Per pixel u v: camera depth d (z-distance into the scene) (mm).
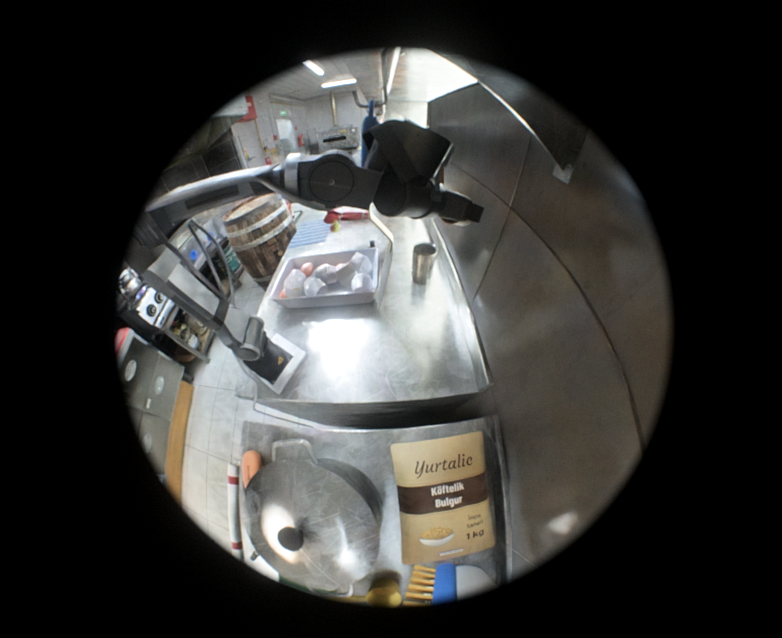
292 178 131
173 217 104
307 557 130
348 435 367
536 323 246
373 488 282
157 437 628
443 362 457
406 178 154
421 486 264
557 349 202
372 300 551
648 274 69
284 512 167
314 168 130
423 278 571
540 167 163
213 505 674
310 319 530
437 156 141
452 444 323
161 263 136
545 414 215
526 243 244
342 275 533
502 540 197
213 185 96
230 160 1454
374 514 198
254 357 337
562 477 150
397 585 164
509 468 282
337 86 2698
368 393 419
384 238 745
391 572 191
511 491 255
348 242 737
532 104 76
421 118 525
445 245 618
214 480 798
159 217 90
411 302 558
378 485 310
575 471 133
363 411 514
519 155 192
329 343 488
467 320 469
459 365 451
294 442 252
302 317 535
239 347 298
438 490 258
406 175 152
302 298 495
